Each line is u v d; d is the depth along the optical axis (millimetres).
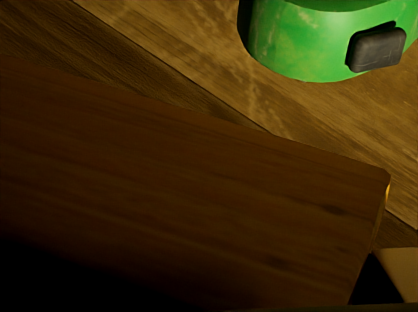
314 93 483
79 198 84
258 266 79
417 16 400
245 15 395
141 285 72
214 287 74
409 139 466
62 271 72
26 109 103
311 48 381
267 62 394
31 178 85
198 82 523
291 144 114
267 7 380
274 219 89
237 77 506
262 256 81
